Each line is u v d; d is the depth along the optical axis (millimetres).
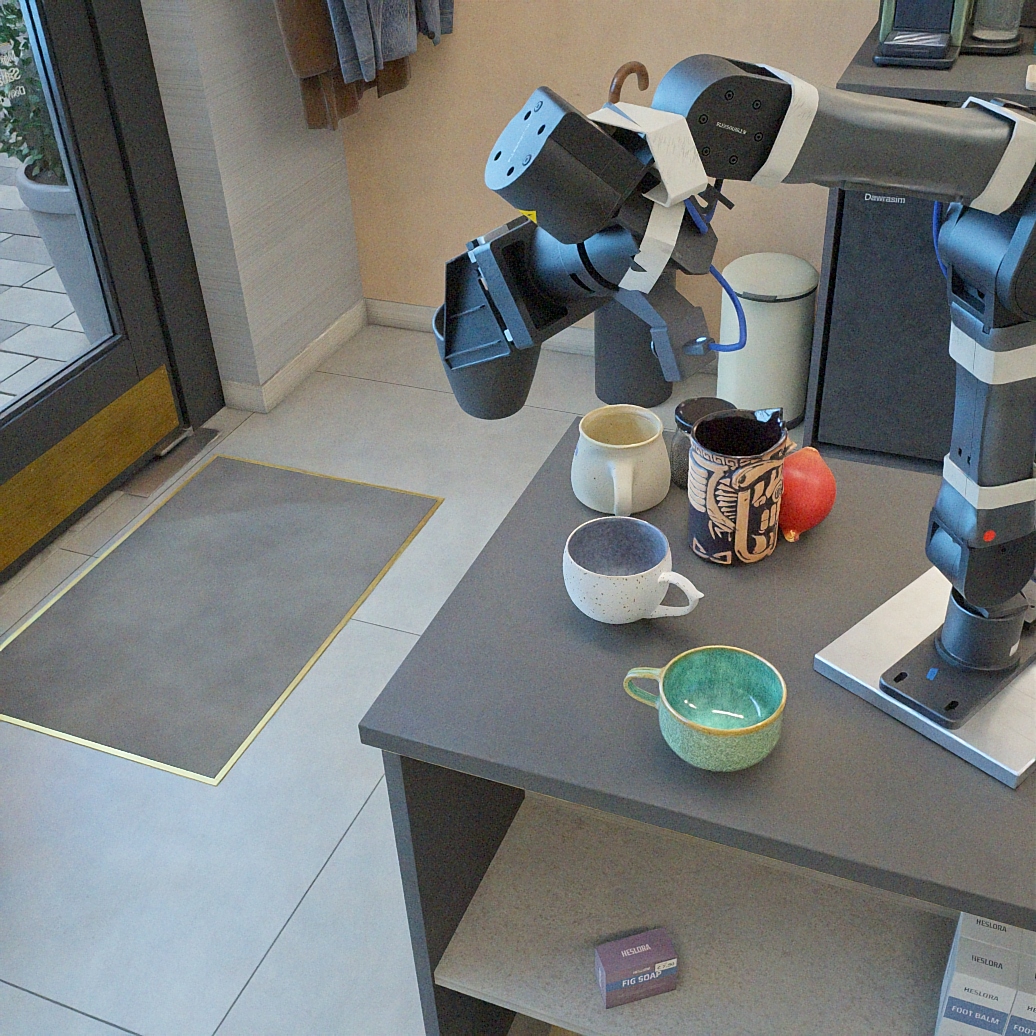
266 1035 1672
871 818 925
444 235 3257
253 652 2330
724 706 1011
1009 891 865
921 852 896
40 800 2047
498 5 2853
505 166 685
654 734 1008
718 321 3086
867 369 2487
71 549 2647
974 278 817
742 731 917
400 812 1101
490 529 2638
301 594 2472
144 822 1997
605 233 717
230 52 2702
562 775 975
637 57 2795
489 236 786
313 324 3246
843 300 2425
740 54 2703
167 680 2275
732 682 1013
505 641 1113
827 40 2617
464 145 3087
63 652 2356
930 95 2130
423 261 3328
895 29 2289
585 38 2817
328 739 2135
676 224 703
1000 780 947
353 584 2492
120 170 2638
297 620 2404
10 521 2523
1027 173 750
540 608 1150
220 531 2671
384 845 1935
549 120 666
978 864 885
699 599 1151
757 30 2661
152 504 2779
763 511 1155
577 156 669
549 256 761
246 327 2973
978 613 996
